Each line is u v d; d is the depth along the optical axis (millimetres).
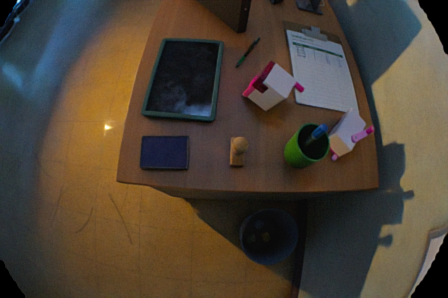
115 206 1171
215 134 515
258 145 511
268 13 653
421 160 339
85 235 1099
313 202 1039
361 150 518
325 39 620
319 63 590
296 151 425
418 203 325
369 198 579
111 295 986
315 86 563
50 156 1233
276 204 1212
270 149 509
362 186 488
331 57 603
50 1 1943
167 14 636
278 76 446
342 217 737
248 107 538
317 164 503
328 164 503
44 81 1423
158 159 480
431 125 296
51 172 1200
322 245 853
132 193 1201
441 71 204
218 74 545
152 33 606
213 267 1095
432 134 292
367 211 576
